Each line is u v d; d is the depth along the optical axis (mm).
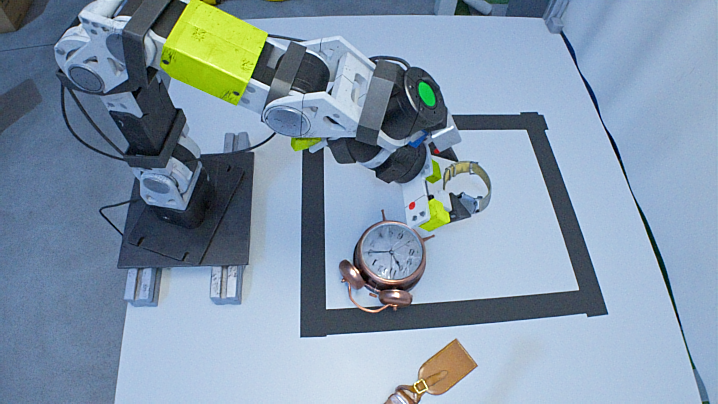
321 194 755
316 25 973
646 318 651
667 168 675
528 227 730
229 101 390
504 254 705
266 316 649
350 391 599
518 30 984
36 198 1690
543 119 849
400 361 620
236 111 844
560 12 963
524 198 758
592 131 838
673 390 594
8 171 1754
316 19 984
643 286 678
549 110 862
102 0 326
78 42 356
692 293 625
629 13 743
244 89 373
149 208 673
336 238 715
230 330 638
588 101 879
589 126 845
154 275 646
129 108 432
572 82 905
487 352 627
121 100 422
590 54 878
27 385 1329
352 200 750
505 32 978
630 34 752
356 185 765
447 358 619
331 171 778
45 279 1520
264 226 723
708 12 557
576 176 784
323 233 719
